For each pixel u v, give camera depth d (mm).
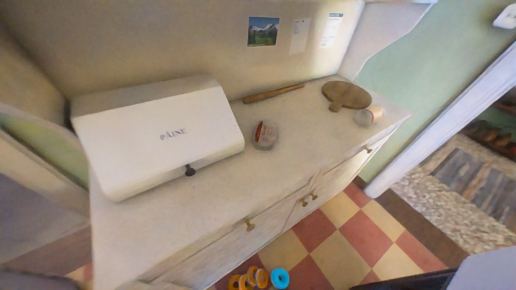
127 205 457
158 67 565
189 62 606
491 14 721
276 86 917
